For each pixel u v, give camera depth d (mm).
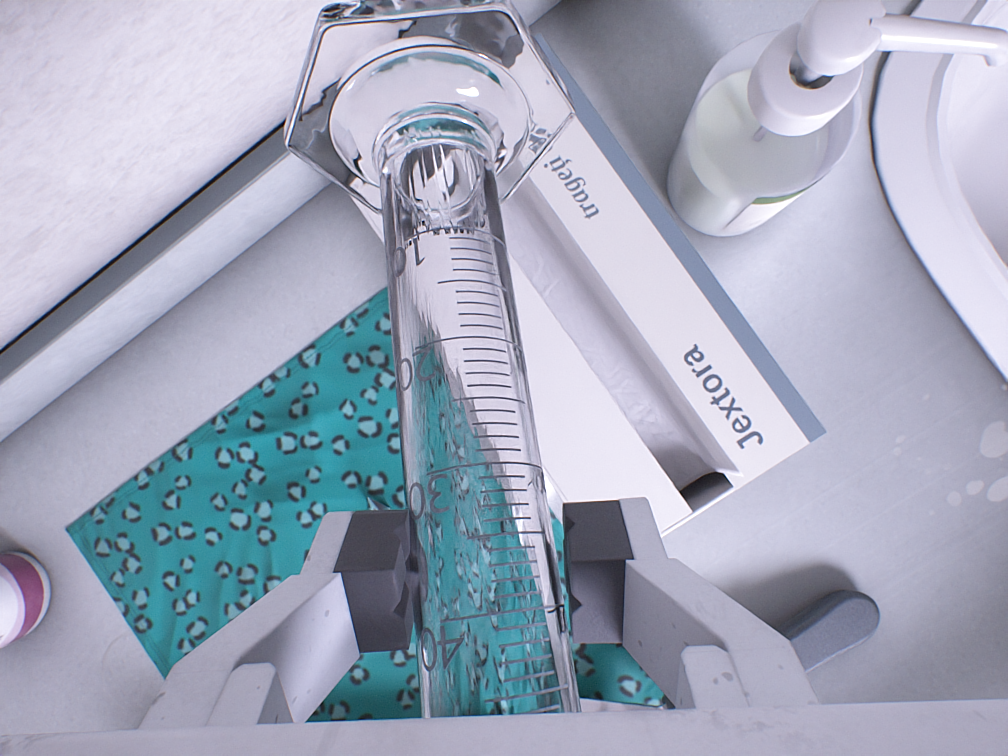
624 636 100
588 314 310
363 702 395
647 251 290
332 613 95
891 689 357
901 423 350
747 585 364
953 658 352
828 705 63
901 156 340
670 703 339
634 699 374
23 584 399
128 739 64
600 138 290
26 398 387
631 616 96
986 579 348
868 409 352
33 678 424
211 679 78
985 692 351
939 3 335
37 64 217
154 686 414
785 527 360
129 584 412
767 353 285
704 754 58
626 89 361
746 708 63
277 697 78
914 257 346
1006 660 349
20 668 425
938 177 337
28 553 421
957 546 349
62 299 345
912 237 342
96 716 420
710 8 353
